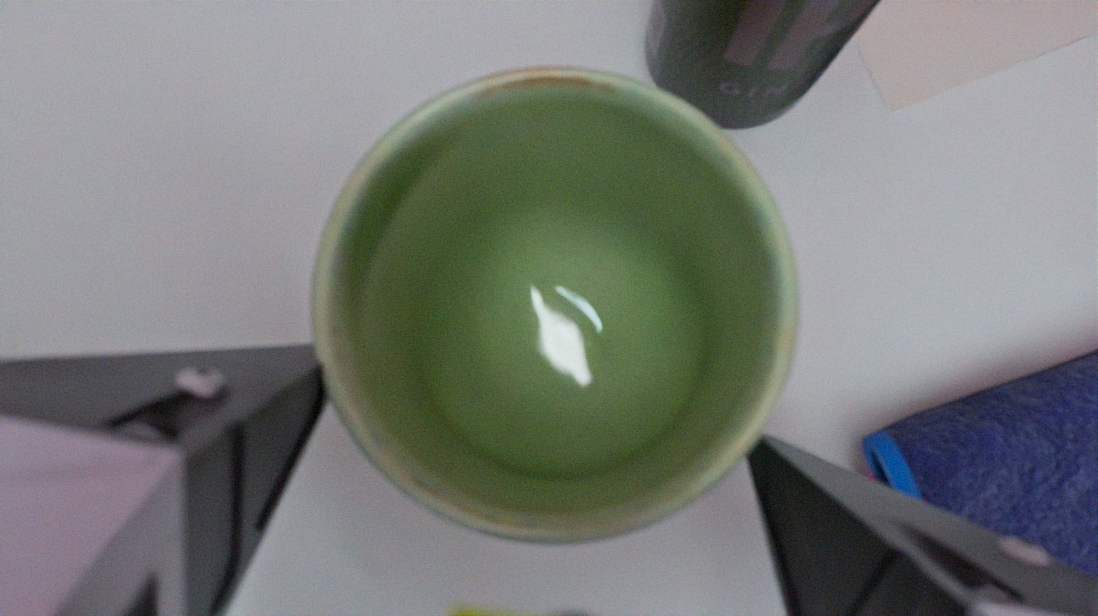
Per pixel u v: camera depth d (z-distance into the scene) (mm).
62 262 229
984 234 223
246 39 239
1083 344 218
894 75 232
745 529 212
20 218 231
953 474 183
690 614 208
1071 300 220
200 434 72
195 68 238
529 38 237
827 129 230
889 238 224
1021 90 230
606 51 235
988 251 223
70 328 225
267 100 235
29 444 60
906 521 98
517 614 209
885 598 87
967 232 224
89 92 237
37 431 61
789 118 231
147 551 60
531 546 212
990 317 219
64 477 57
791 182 227
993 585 80
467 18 238
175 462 62
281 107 235
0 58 240
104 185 232
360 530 214
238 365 100
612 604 209
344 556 213
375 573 212
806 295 222
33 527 53
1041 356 217
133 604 62
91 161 234
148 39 240
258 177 231
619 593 210
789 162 228
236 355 105
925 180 226
